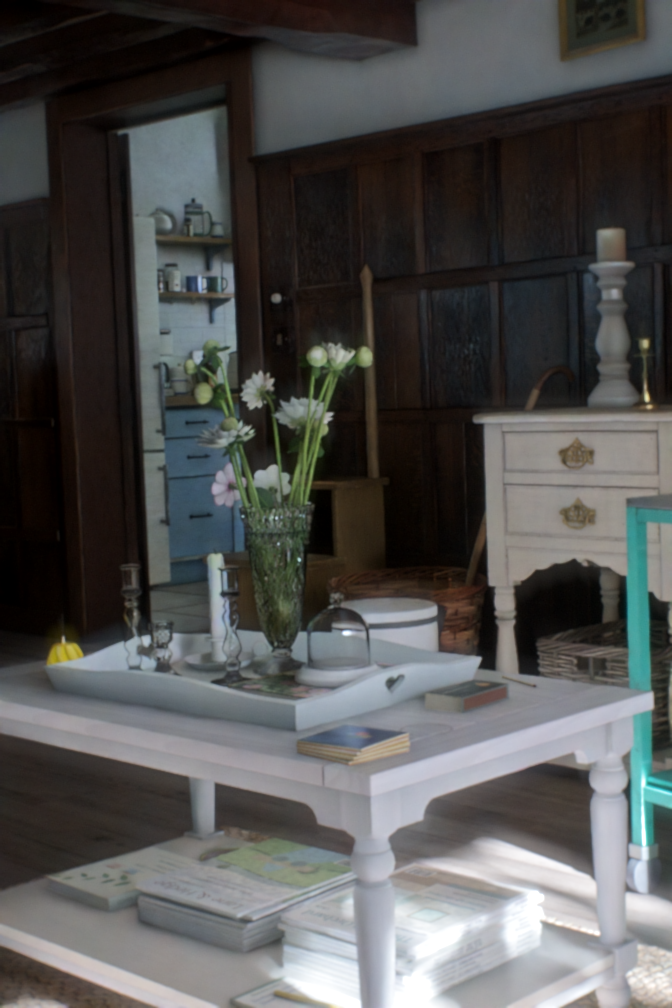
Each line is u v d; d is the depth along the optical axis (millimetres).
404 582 4379
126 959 2276
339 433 4922
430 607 3641
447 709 2155
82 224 5894
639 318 4088
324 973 2166
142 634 6164
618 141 4090
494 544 3770
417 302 4629
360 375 4818
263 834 3344
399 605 3639
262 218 5079
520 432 3683
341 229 4843
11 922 2455
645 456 3441
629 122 4061
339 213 4844
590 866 3046
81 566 5942
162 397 7336
